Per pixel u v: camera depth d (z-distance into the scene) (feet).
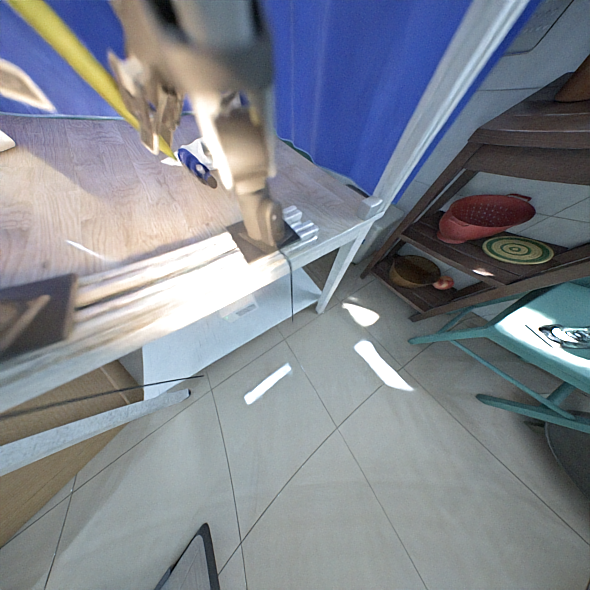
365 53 1.165
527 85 2.194
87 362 0.932
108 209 1.446
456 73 0.790
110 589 2.321
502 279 2.206
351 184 4.011
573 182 1.689
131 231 1.305
